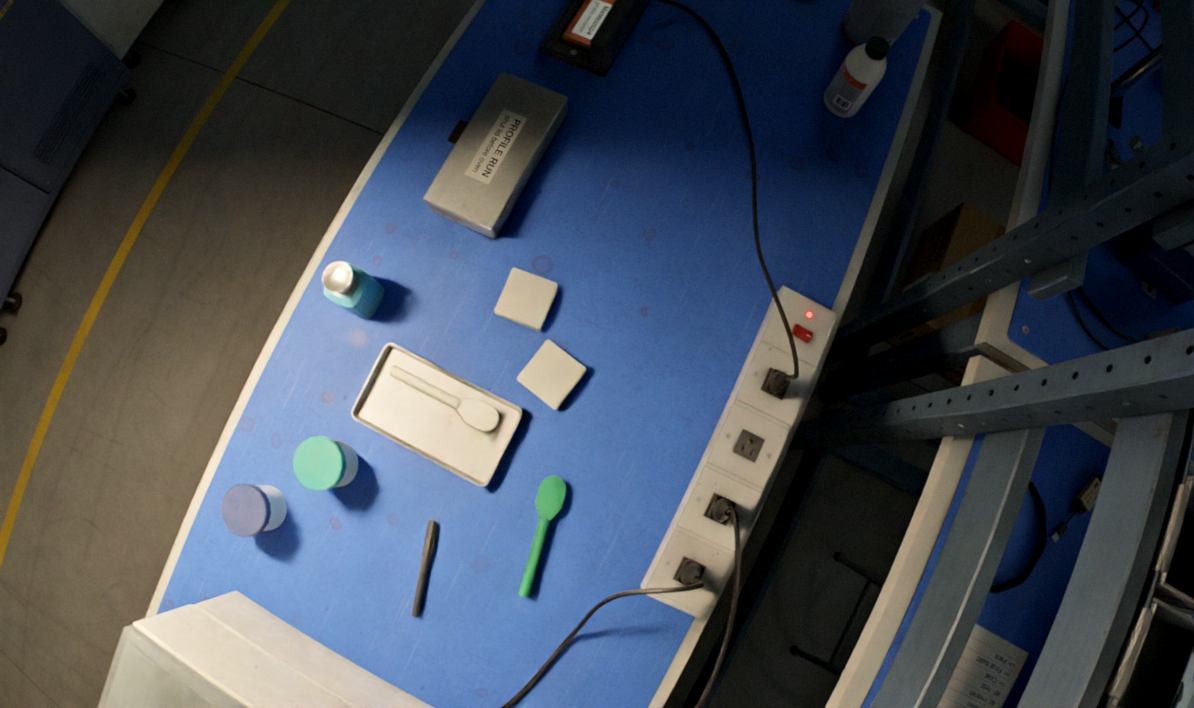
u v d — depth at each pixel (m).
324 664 0.751
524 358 0.882
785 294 0.852
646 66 0.954
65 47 1.469
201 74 1.899
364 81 1.883
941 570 0.719
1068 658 0.445
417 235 0.910
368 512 0.849
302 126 1.859
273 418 0.868
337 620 0.825
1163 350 0.420
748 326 0.890
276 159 1.842
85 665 1.589
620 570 0.838
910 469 1.575
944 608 0.673
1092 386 0.504
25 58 1.346
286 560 0.837
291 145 1.849
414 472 0.858
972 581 0.647
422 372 0.875
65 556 1.644
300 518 0.846
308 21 1.925
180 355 1.745
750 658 1.620
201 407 1.721
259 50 1.909
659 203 0.917
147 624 0.595
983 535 0.668
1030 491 0.821
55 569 1.636
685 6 0.960
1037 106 0.944
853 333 1.346
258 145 1.851
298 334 0.887
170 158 1.847
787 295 0.852
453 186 0.875
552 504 0.840
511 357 0.882
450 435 0.862
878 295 1.501
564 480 0.857
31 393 1.725
